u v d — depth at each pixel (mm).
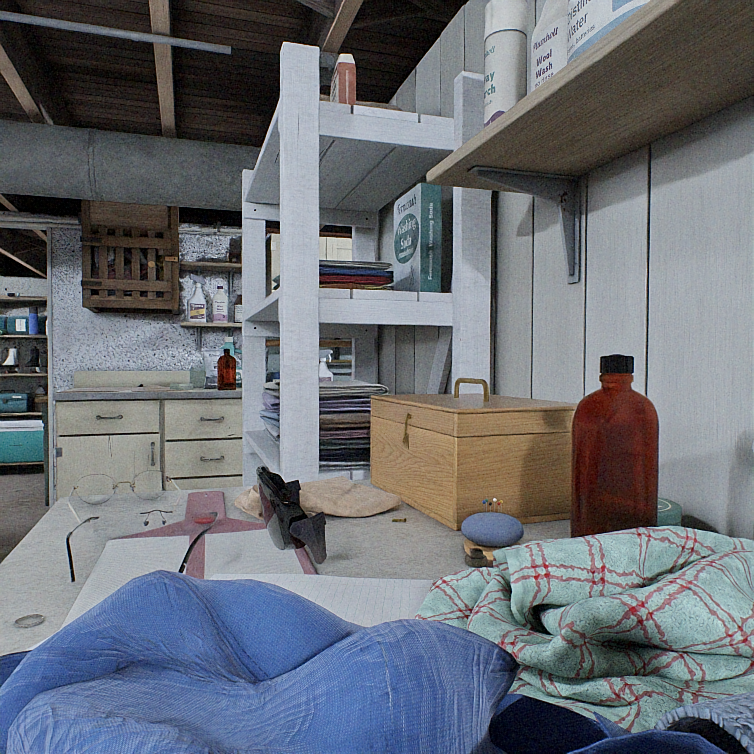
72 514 821
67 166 1956
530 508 783
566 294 981
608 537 453
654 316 797
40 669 232
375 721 198
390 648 221
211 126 2586
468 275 1166
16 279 5869
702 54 565
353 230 1898
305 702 211
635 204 830
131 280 3029
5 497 4708
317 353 1081
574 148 816
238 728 216
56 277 3334
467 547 661
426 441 824
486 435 758
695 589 370
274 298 1177
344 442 1161
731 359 685
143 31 1838
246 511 829
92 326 3395
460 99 1159
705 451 720
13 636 460
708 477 716
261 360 1805
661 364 786
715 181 705
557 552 438
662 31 525
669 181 772
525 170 911
